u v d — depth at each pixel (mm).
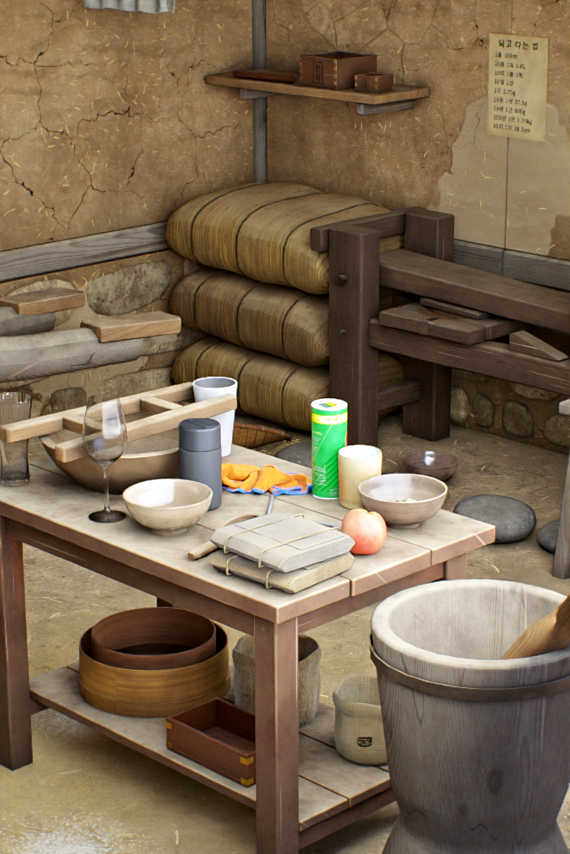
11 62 5748
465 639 3343
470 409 6085
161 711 3751
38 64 5819
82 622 4619
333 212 5907
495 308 5394
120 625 3964
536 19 5598
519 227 5805
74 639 4522
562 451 5852
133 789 3813
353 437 5733
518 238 5817
